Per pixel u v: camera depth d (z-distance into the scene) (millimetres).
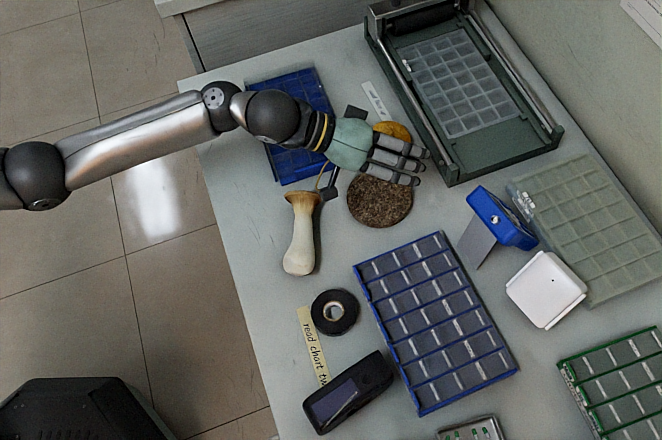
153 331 1622
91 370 1576
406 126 1009
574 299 760
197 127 778
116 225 1807
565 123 992
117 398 1323
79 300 1684
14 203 749
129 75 2134
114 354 1595
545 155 961
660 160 825
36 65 2190
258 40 1155
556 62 995
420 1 1026
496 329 816
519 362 791
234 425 1480
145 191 1866
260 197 952
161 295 1677
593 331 807
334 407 720
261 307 854
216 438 1467
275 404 782
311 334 828
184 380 1547
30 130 2026
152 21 2276
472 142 949
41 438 1248
